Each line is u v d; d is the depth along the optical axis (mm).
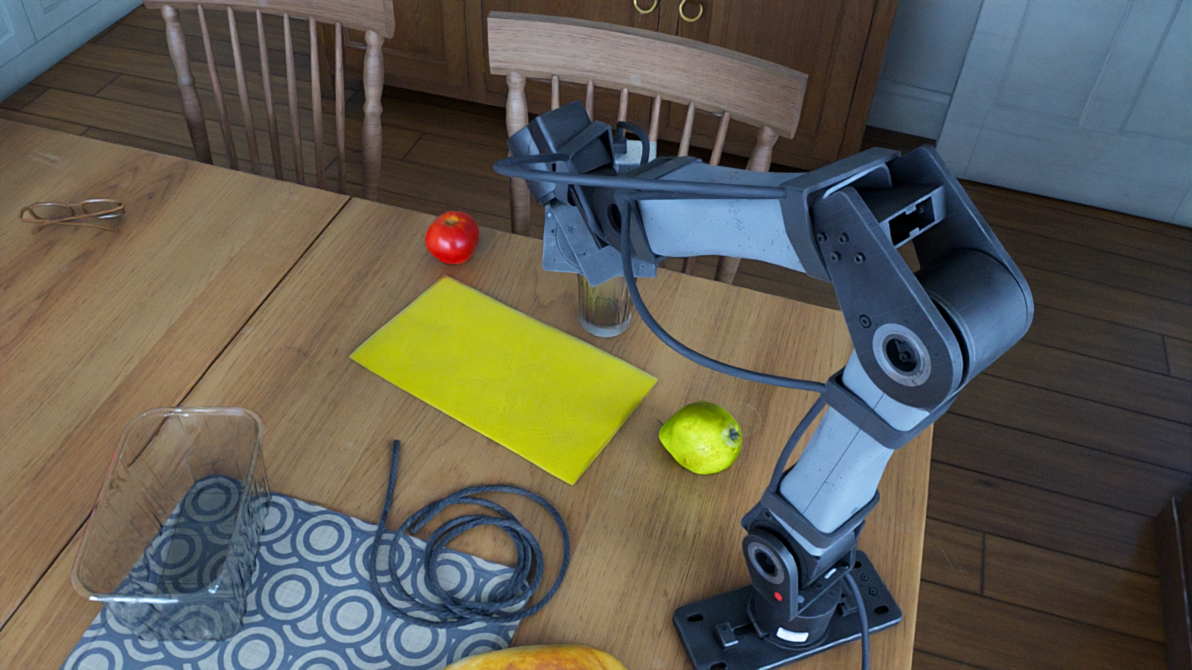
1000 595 1637
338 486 861
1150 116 2266
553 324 1022
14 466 861
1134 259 2337
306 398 936
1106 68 2210
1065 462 1857
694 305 1051
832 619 761
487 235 1128
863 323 490
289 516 831
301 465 877
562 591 792
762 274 2240
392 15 1348
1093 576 1668
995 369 2039
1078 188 2458
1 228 1116
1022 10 2176
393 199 2407
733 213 552
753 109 1198
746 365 988
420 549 812
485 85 2540
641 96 2405
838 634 758
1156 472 1843
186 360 967
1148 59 2161
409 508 847
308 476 868
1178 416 1954
